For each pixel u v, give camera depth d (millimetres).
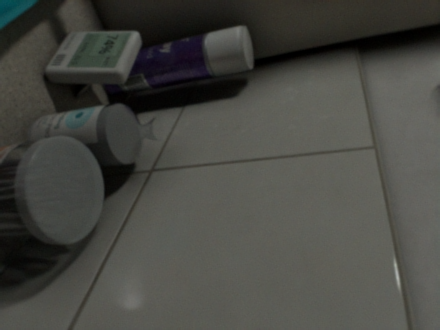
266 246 245
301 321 199
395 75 378
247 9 432
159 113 454
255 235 255
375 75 389
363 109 334
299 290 213
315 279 216
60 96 393
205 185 315
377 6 402
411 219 239
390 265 209
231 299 222
